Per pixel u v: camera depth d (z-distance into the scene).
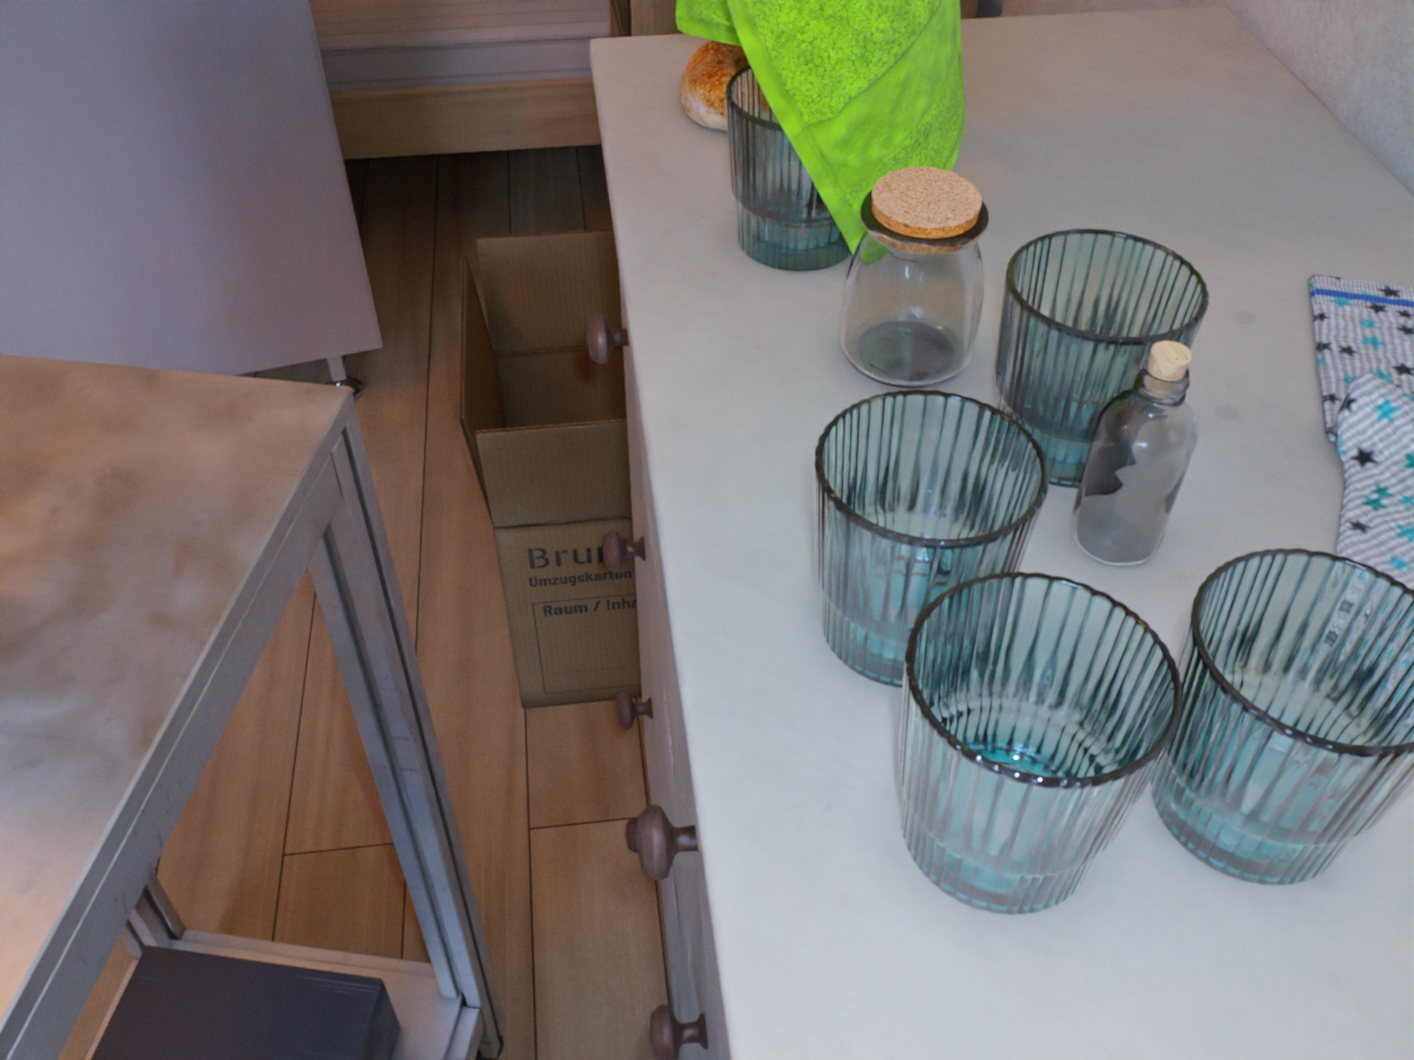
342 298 1.969
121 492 0.701
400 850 1.065
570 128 2.316
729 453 0.608
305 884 1.505
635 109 0.852
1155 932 0.435
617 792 1.595
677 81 0.881
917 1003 0.417
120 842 0.562
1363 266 0.721
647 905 1.486
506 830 1.557
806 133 0.644
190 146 1.741
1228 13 0.960
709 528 0.572
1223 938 0.433
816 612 0.537
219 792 1.595
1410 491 0.582
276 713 1.681
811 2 0.608
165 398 0.759
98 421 0.744
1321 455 0.607
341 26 2.225
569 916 1.476
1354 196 0.774
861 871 0.451
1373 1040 0.409
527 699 1.670
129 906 0.579
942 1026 0.412
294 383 0.769
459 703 1.693
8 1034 0.495
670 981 1.421
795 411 0.630
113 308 1.862
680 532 0.570
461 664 1.740
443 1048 1.216
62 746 0.582
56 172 1.708
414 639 1.771
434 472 2.013
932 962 0.427
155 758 0.584
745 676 0.513
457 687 1.712
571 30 2.230
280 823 1.563
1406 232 0.746
